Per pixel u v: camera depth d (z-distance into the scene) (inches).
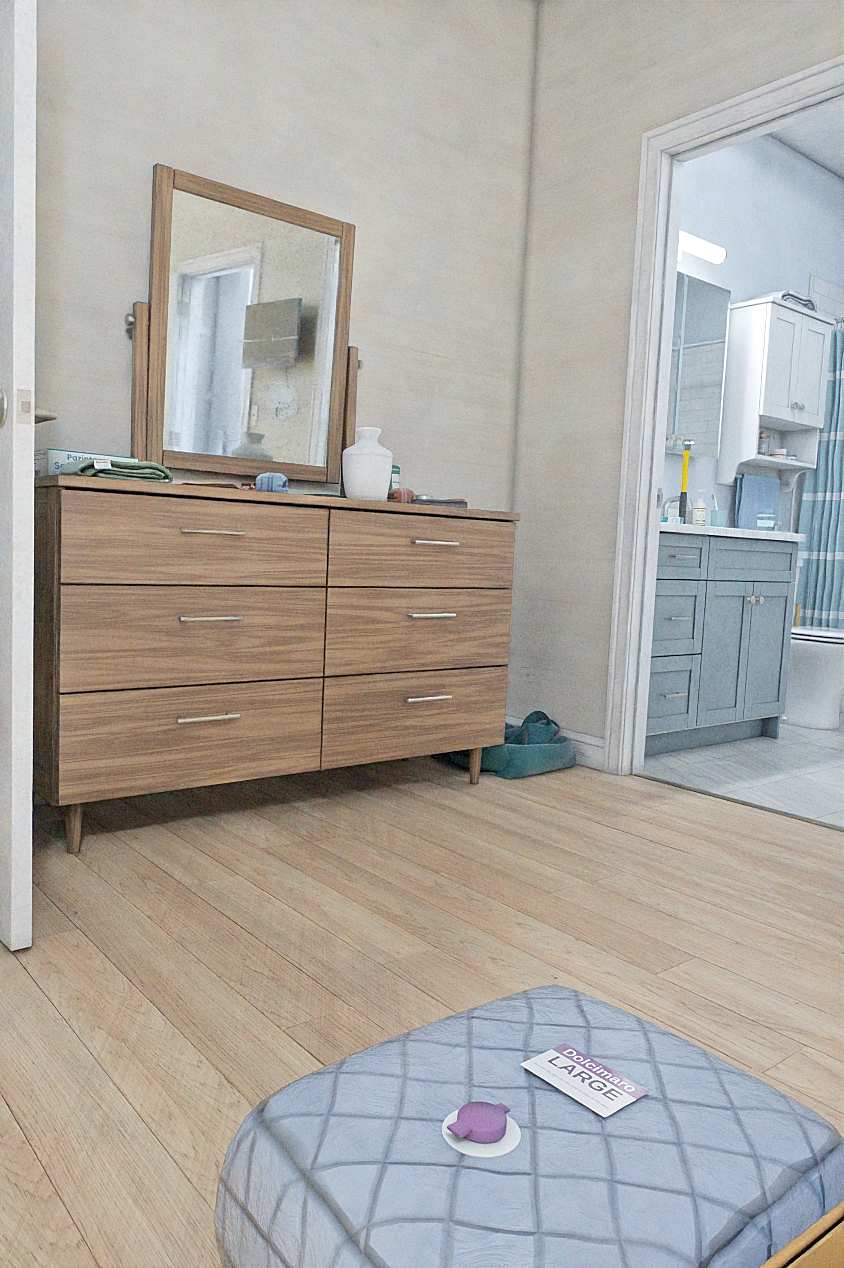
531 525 134.31
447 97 122.53
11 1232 37.98
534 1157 31.57
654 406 119.09
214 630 87.45
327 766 97.26
